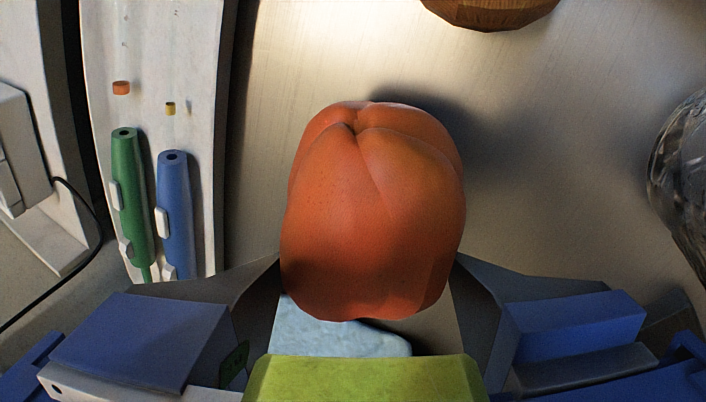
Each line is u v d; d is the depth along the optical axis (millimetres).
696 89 88
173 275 225
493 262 165
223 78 147
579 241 141
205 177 199
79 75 308
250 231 214
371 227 90
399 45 127
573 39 102
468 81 125
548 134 124
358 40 132
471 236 161
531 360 63
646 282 136
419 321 206
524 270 160
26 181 302
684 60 86
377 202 90
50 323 307
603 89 106
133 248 233
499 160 137
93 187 396
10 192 283
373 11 123
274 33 141
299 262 102
